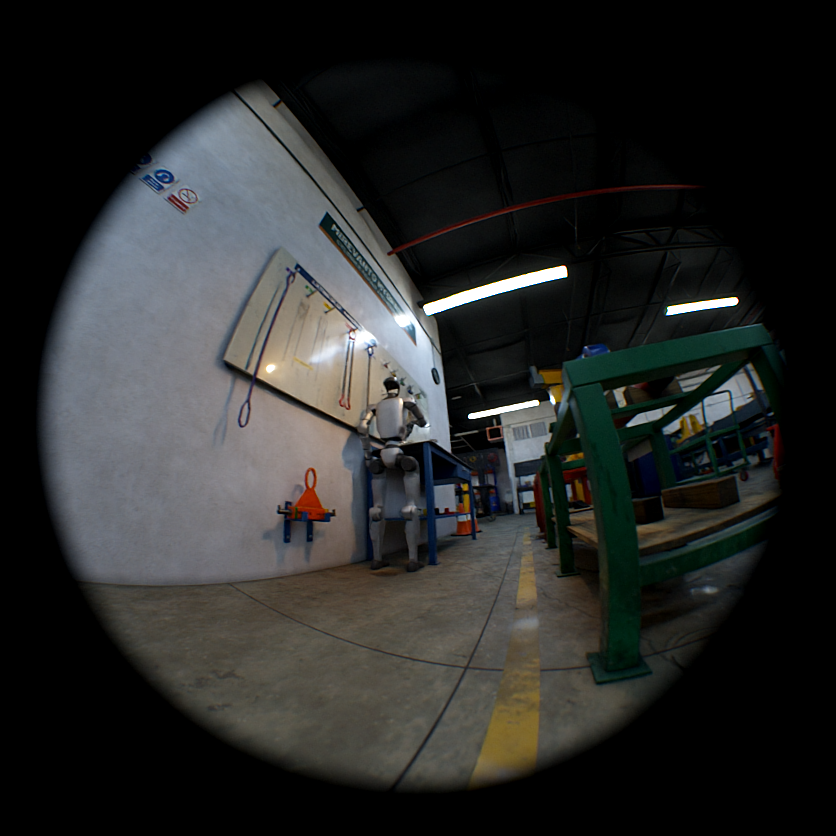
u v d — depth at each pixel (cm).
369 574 116.2
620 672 18.4
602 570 29.9
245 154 93.9
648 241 268.1
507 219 298.9
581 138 152.3
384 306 280.9
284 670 28.8
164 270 63.4
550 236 316.1
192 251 75.1
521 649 36.0
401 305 338.8
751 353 22.3
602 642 24.5
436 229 323.9
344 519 150.3
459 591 83.0
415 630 51.8
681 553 22.5
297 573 105.5
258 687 21.9
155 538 52.2
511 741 13.2
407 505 140.3
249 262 109.1
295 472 123.8
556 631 39.7
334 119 155.1
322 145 186.2
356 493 168.4
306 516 106.6
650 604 34.5
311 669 31.0
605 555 28.9
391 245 353.1
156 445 61.0
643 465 288.0
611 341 568.1
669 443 273.5
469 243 347.1
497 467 1639.9
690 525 29.1
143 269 54.1
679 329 470.6
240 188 96.5
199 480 74.9
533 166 210.2
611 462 33.0
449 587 89.5
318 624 52.4
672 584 37.7
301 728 15.5
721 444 221.1
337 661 35.3
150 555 48.4
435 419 372.3
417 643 44.6
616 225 264.5
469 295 356.3
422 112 154.8
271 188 122.1
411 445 176.7
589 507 168.2
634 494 313.5
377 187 255.5
